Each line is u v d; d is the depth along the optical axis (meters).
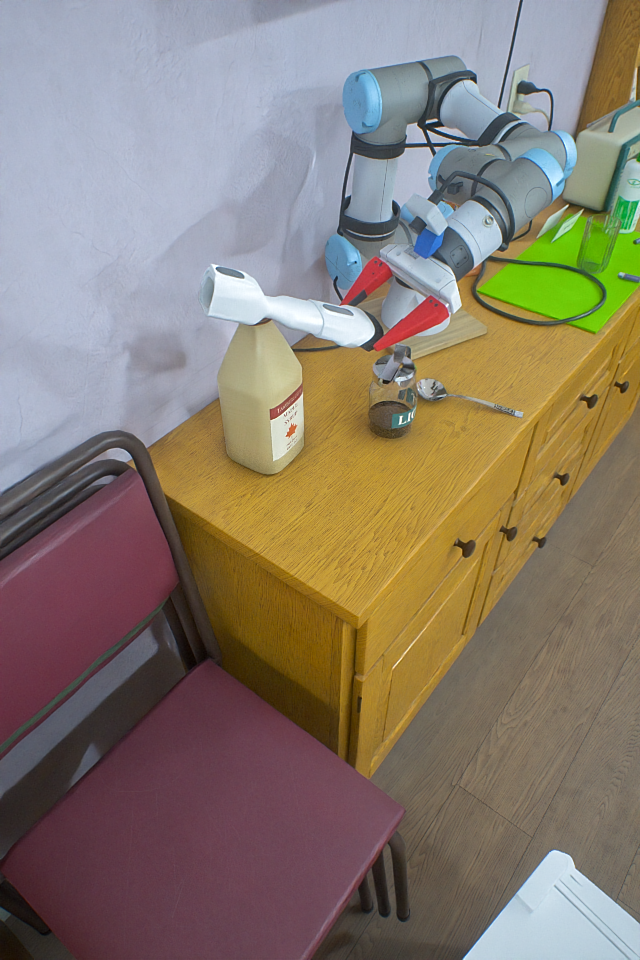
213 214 0.951
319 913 0.819
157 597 0.941
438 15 1.161
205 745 0.963
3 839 1.213
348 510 0.954
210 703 1.009
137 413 1.005
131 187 0.824
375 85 0.895
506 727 1.596
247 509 0.957
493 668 1.704
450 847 1.415
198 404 1.109
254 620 1.066
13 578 0.750
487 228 0.744
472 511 1.083
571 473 1.727
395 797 1.486
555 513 1.821
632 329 1.515
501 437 1.061
